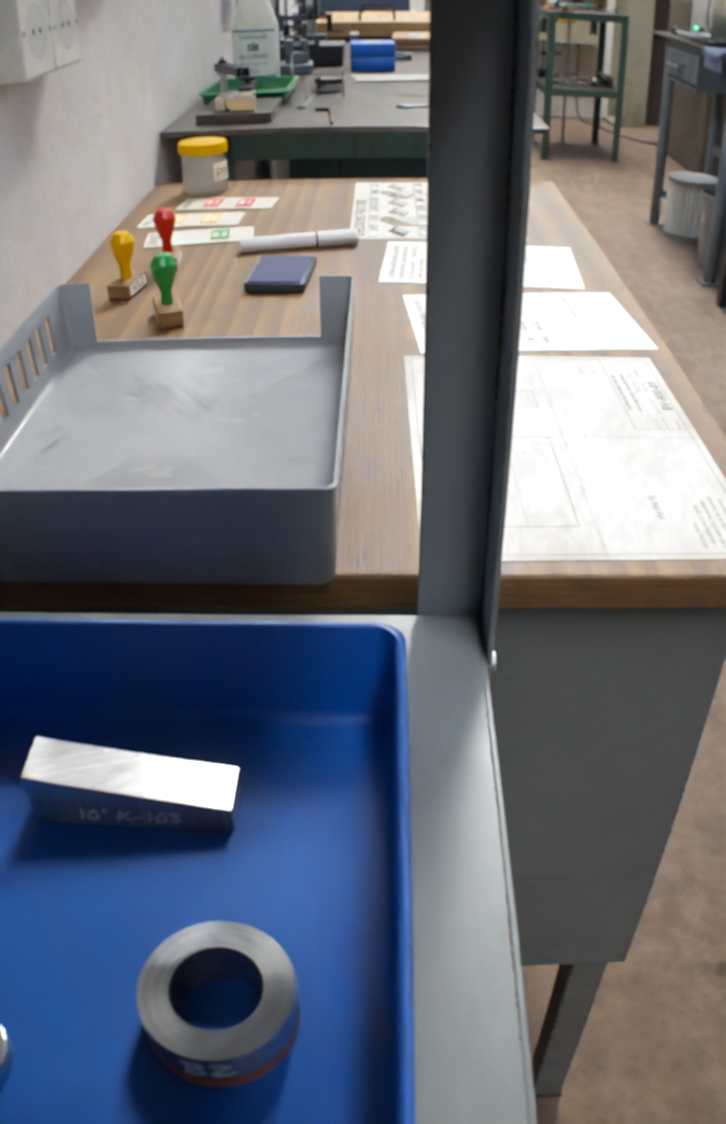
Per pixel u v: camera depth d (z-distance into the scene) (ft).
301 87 5.724
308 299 2.941
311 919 1.041
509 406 1.199
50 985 0.962
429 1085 0.884
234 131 4.430
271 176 9.057
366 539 1.818
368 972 0.983
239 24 5.509
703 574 1.711
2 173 2.584
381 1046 0.907
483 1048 0.917
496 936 1.032
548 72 15.826
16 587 1.758
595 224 12.970
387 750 1.254
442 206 1.151
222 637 1.232
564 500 1.923
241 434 2.156
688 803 4.432
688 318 9.848
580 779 2.133
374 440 2.149
